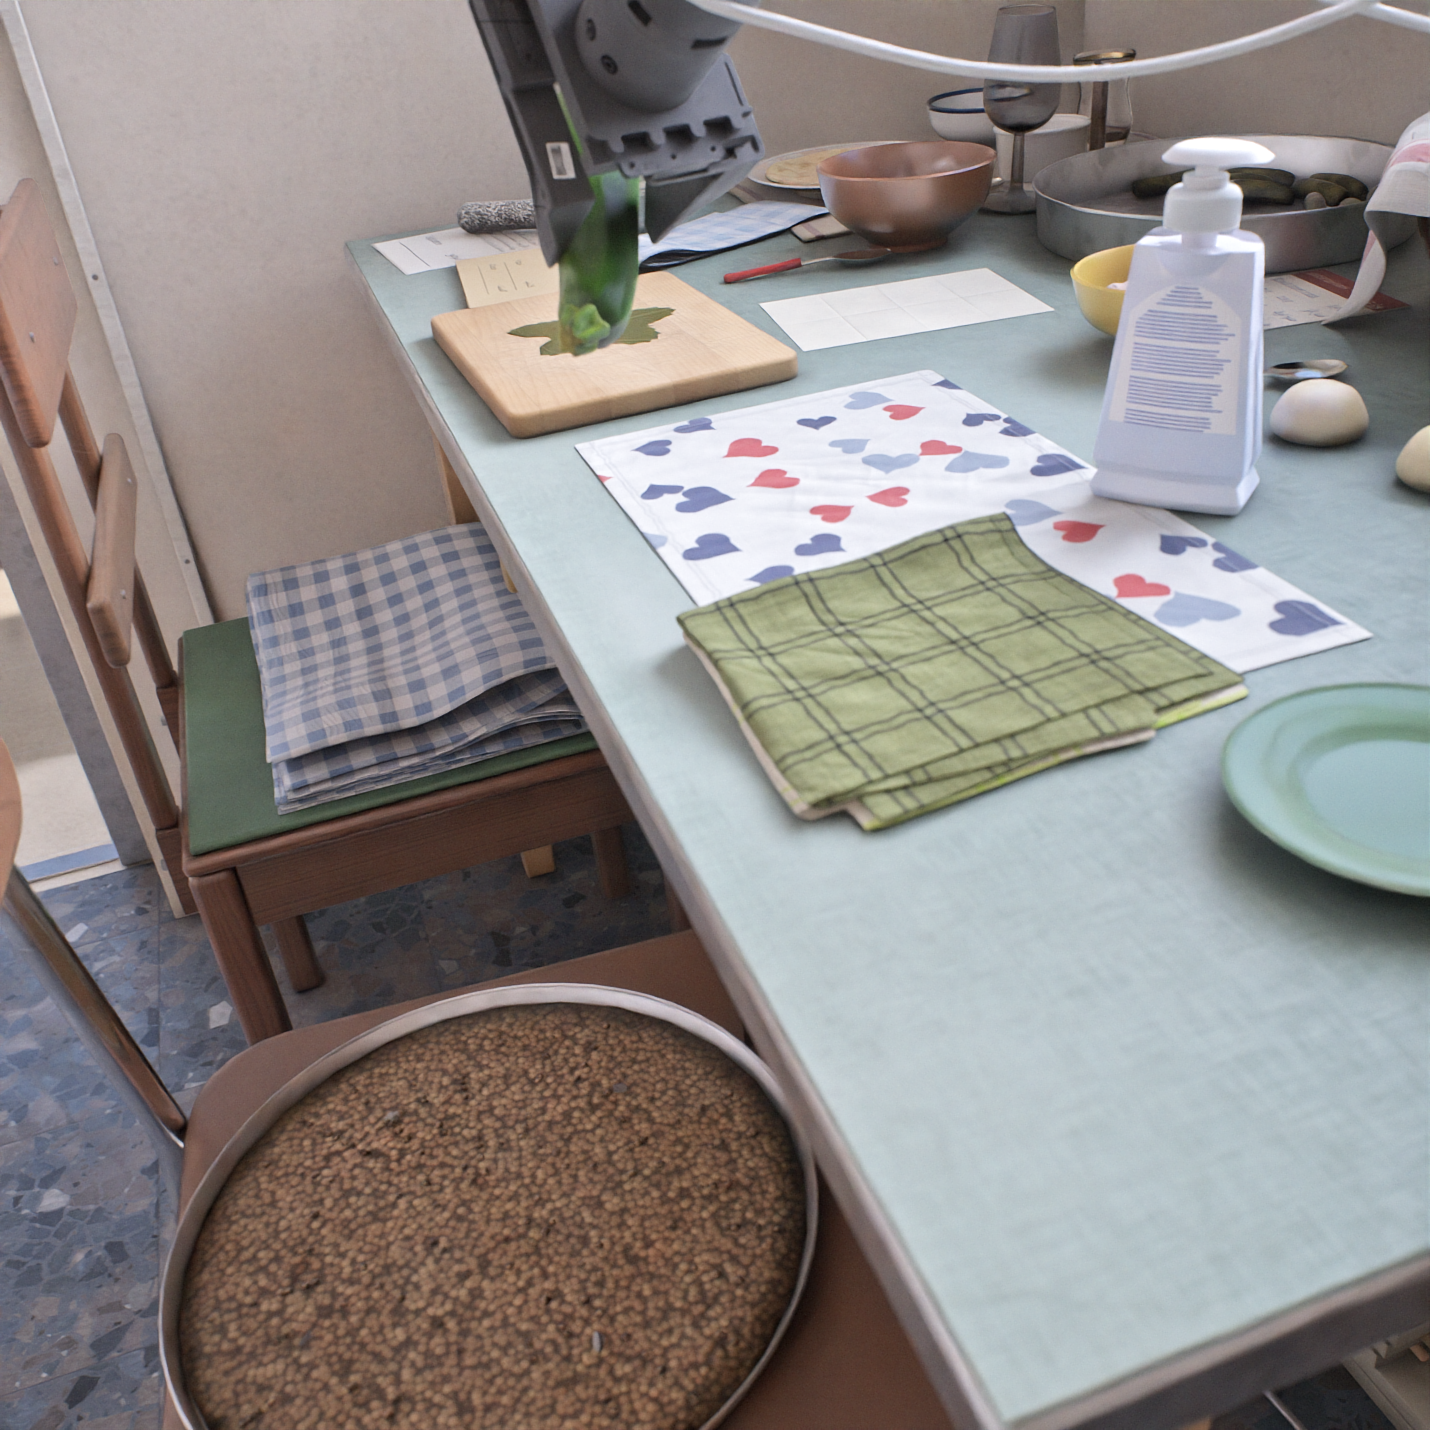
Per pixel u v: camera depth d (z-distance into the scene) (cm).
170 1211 132.0
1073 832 47.1
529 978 86.0
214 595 152.9
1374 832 44.3
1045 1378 30.8
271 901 107.7
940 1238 34.1
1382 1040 38.1
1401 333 85.7
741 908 45.4
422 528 157.2
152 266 135.9
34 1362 119.5
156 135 130.9
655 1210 69.5
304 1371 63.8
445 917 165.4
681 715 55.8
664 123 59.3
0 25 123.0
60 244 132.4
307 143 135.4
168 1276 68.0
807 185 129.3
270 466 148.5
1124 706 51.9
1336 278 96.0
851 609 59.8
